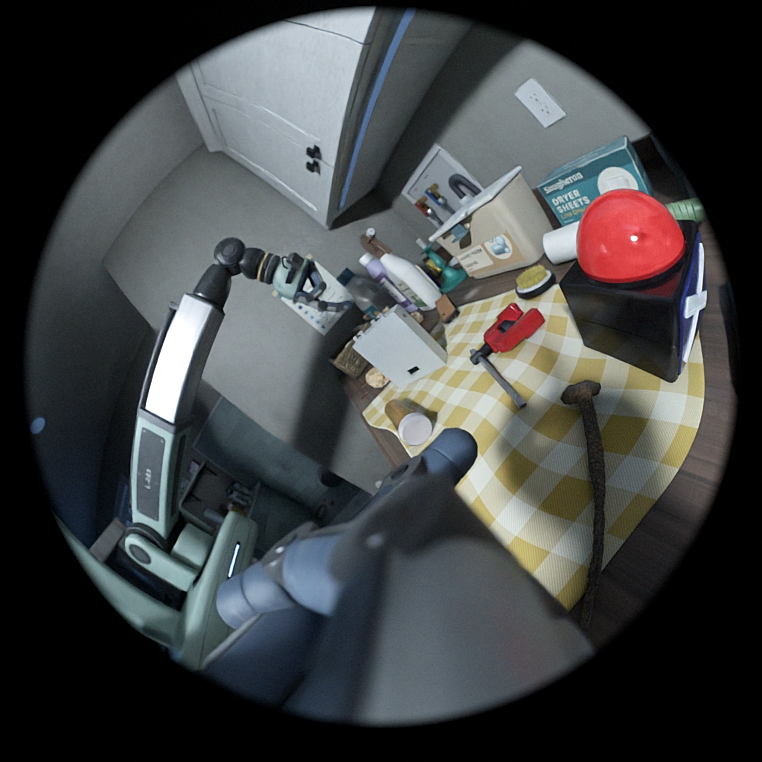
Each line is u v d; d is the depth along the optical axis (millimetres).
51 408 381
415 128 454
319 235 841
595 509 73
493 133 342
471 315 367
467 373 274
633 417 85
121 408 1165
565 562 68
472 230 325
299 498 1746
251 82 211
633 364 96
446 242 401
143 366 1230
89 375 715
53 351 353
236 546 324
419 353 332
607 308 94
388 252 498
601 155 116
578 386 119
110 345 849
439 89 291
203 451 1458
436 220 747
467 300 424
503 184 238
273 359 854
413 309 679
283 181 635
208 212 673
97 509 976
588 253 89
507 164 403
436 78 261
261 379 848
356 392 598
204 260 708
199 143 549
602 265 82
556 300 209
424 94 322
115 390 1077
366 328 673
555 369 166
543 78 131
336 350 872
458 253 409
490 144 379
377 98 263
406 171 650
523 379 192
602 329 111
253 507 1308
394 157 613
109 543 170
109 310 716
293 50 126
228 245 303
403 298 662
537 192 361
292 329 863
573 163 174
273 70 176
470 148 427
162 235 613
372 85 209
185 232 653
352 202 772
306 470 1739
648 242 50
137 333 1104
